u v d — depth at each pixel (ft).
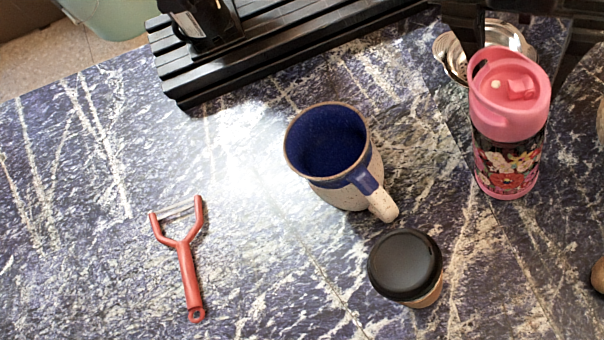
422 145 1.820
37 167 1.926
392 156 1.814
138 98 2.000
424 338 1.581
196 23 1.751
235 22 1.894
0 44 5.375
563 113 1.817
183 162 1.879
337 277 1.674
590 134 1.779
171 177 1.861
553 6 1.013
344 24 1.914
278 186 1.811
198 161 1.875
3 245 1.821
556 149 1.769
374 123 1.869
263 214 1.777
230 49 1.884
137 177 1.873
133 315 1.687
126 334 1.666
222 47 1.865
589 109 1.813
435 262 1.295
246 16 1.935
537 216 1.690
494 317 1.585
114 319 1.688
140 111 1.977
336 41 1.971
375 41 1.999
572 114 1.812
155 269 1.739
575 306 1.576
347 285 1.662
